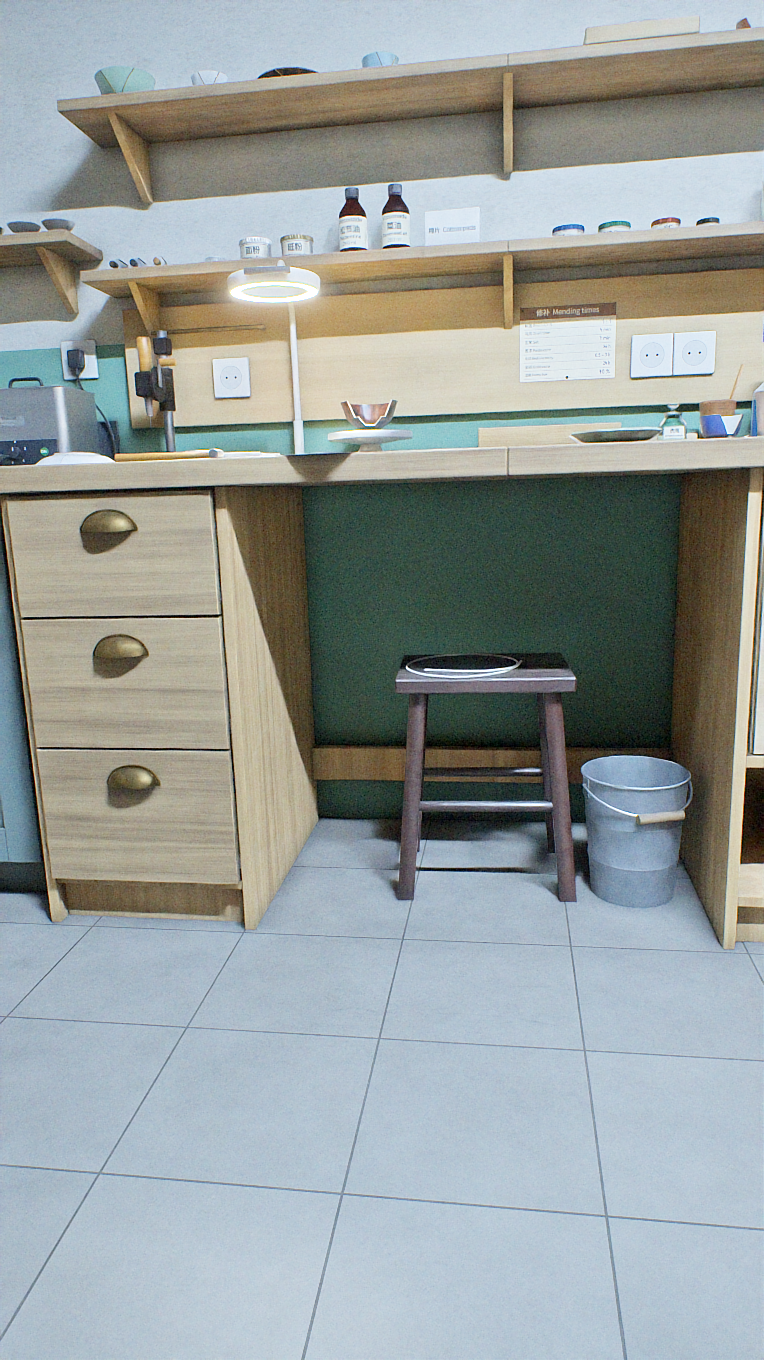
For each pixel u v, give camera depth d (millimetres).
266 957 1559
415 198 1886
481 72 1652
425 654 2098
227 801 1589
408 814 1732
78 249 1908
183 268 1819
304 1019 1372
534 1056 1264
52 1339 861
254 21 1856
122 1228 989
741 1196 1005
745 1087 1185
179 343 2003
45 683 1589
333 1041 1314
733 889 1509
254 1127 1141
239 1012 1396
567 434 1750
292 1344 848
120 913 1726
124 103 1738
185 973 1516
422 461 1399
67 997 1454
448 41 1813
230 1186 1044
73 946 1620
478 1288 900
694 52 1602
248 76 1880
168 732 1576
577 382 1901
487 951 1555
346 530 2061
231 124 1847
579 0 1764
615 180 1825
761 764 1461
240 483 1448
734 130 1775
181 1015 1393
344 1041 1313
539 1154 1078
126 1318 880
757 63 1653
